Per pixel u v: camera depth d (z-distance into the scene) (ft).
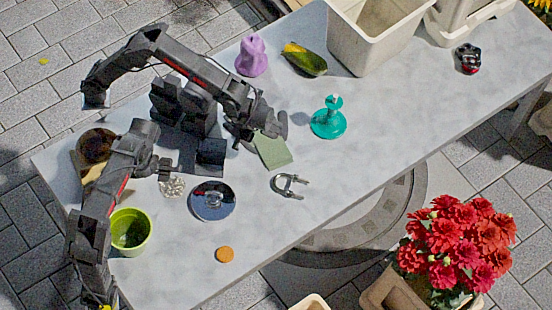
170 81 7.733
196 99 7.658
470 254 7.560
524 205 9.952
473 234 7.663
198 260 7.600
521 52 8.827
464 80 8.627
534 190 10.053
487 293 9.454
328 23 8.331
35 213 9.554
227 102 7.219
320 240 9.611
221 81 7.183
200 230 7.730
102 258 6.190
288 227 7.793
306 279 9.395
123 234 7.647
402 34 8.317
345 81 8.538
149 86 10.383
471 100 8.524
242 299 9.247
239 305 9.214
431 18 8.715
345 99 8.443
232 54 8.605
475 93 8.565
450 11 8.455
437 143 8.279
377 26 8.849
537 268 9.603
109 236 6.216
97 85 7.862
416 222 7.787
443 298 7.961
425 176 10.050
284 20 8.831
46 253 9.347
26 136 9.986
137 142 6.621
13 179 9.725
